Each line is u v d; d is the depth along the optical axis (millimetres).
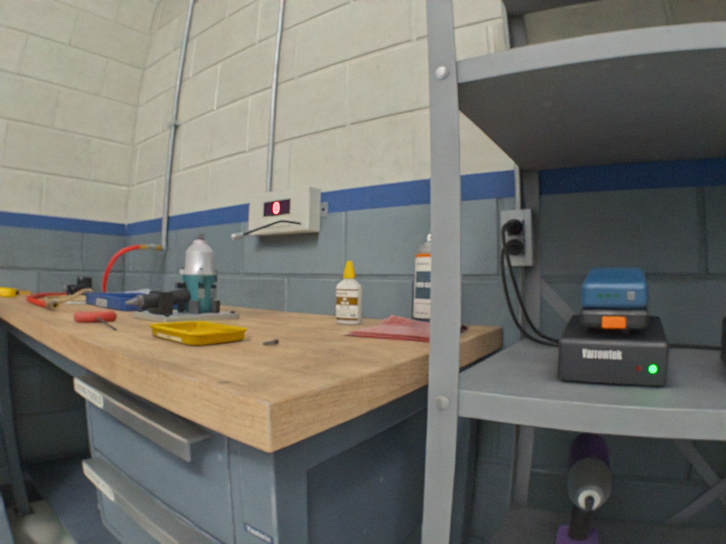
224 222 1383
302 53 1228
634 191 727
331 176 1136
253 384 375
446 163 458
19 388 1352
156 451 495
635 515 674
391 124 1038
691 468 626
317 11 1206
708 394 345
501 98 492
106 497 607
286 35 1275
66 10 1469
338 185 1121
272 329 784
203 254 933
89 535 963
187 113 1569
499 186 881
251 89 1351
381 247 1039
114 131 1743
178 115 1608
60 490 1174
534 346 715
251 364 463
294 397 346
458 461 809
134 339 582
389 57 1051
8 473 1250
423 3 1000
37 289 1455
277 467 371
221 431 354
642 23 708
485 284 890
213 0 1551
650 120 508
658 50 337
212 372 412
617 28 738
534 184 830
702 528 578
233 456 404
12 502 1235
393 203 1025
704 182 650
